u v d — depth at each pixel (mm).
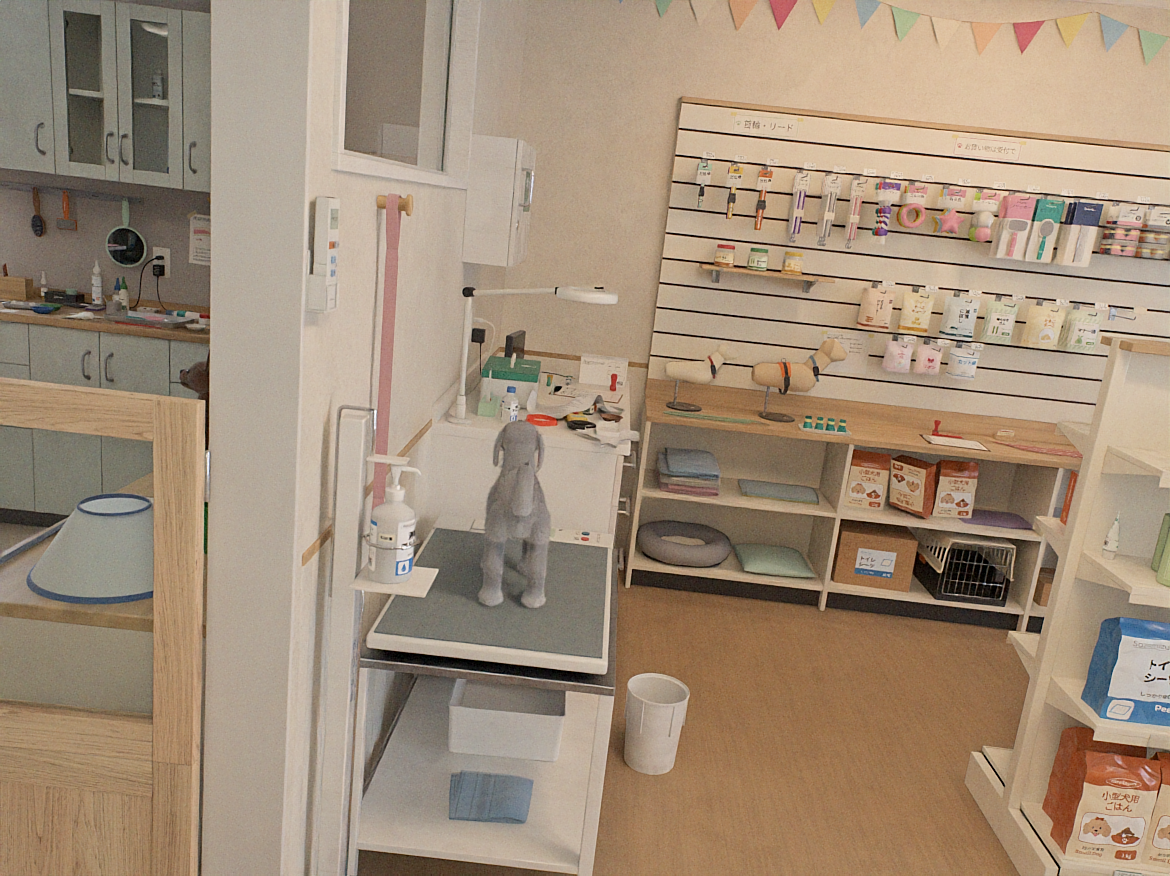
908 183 3748
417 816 2064
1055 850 2253
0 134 3557
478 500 2638
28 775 1560
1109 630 2174
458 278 2773
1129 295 3822
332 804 1753
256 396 1430
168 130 3725
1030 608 3786
